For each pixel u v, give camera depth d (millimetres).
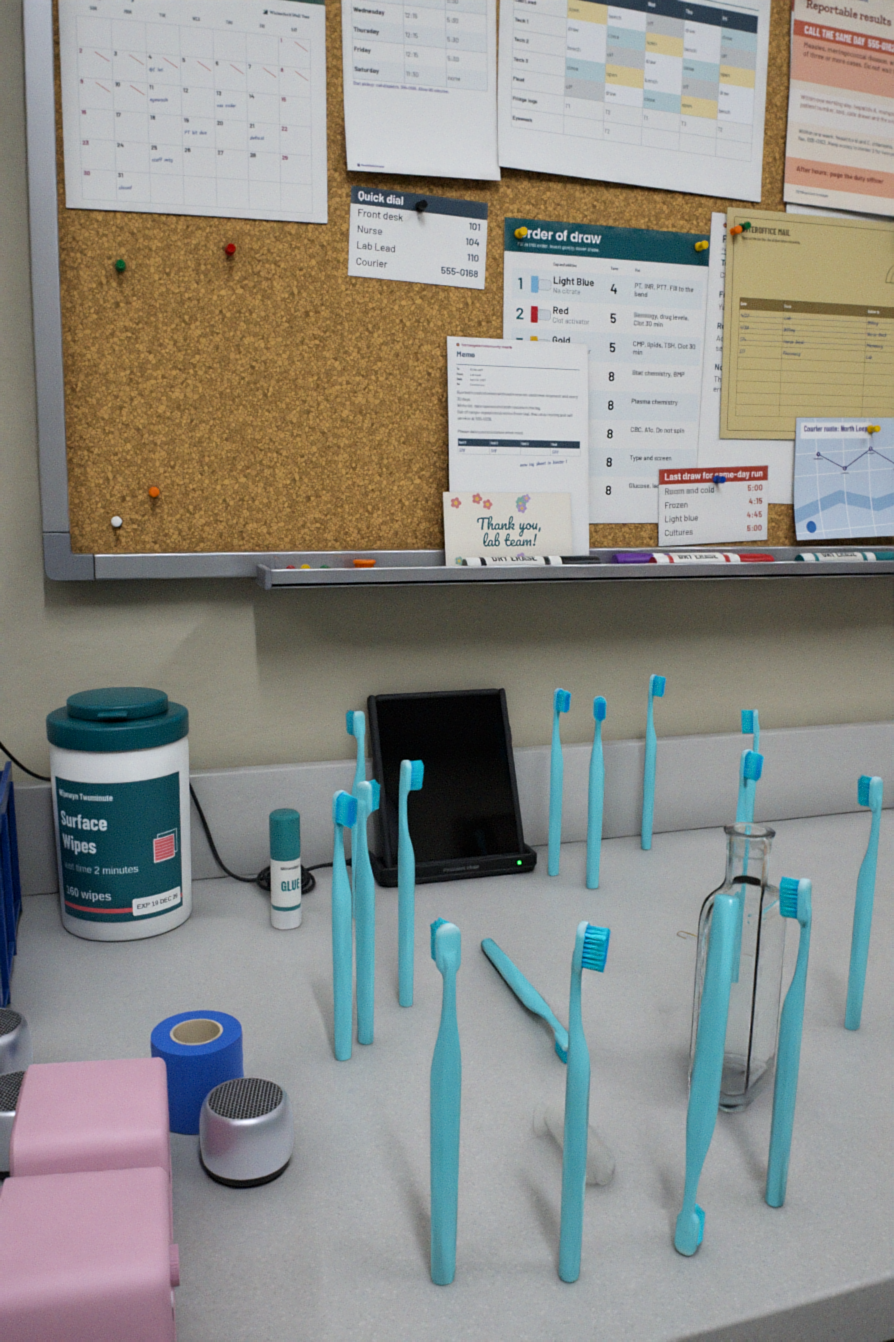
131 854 835
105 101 850
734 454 1082
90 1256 396
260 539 953
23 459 893
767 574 1047
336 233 926
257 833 991
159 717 843
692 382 1054
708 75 1003
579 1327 464
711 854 1064
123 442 903
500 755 1033
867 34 1045
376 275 942
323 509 965
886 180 1078
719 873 1012
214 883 974
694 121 1007
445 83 930
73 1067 525
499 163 950
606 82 974
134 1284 391
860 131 1061
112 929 844
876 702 1209
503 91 947
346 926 664
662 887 977
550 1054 691
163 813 846
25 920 886
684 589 1107
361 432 963
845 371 1103
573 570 983
